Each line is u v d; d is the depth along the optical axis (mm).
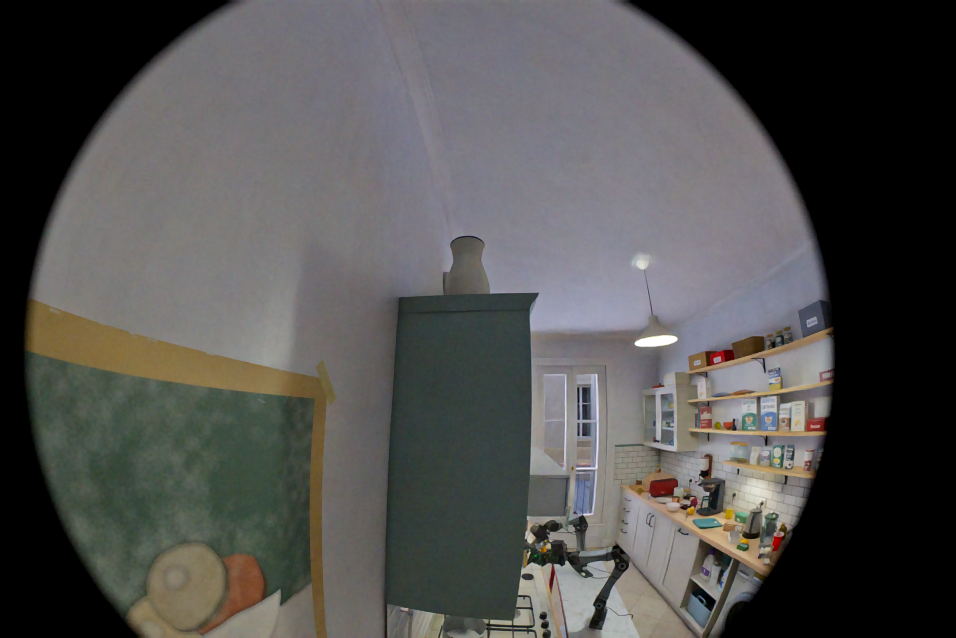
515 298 581
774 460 1027
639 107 599
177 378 159
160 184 127
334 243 371
